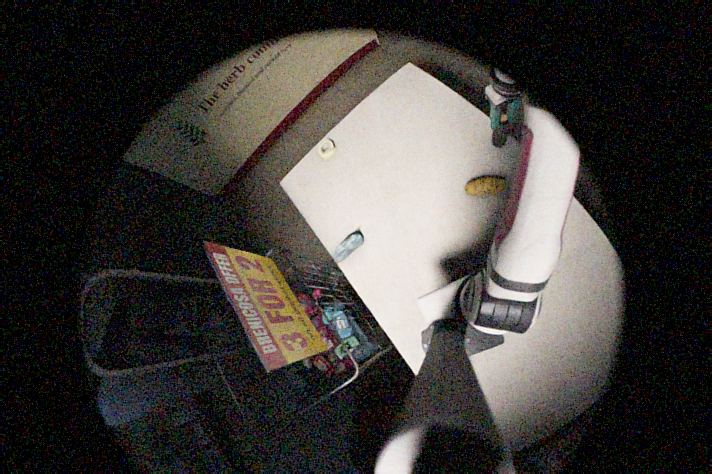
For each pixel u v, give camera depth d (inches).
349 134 28.73
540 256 8.25
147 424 66.15
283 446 67.26
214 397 78.44
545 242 8.03
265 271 23.75
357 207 28.10
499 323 11.61
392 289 26.32
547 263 8.34
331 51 54.19
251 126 62.05
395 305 26.15
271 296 21.72
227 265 19.34
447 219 24.32
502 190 21.51
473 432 3.03
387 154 26.85
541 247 8.14
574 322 19.74
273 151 71.30
